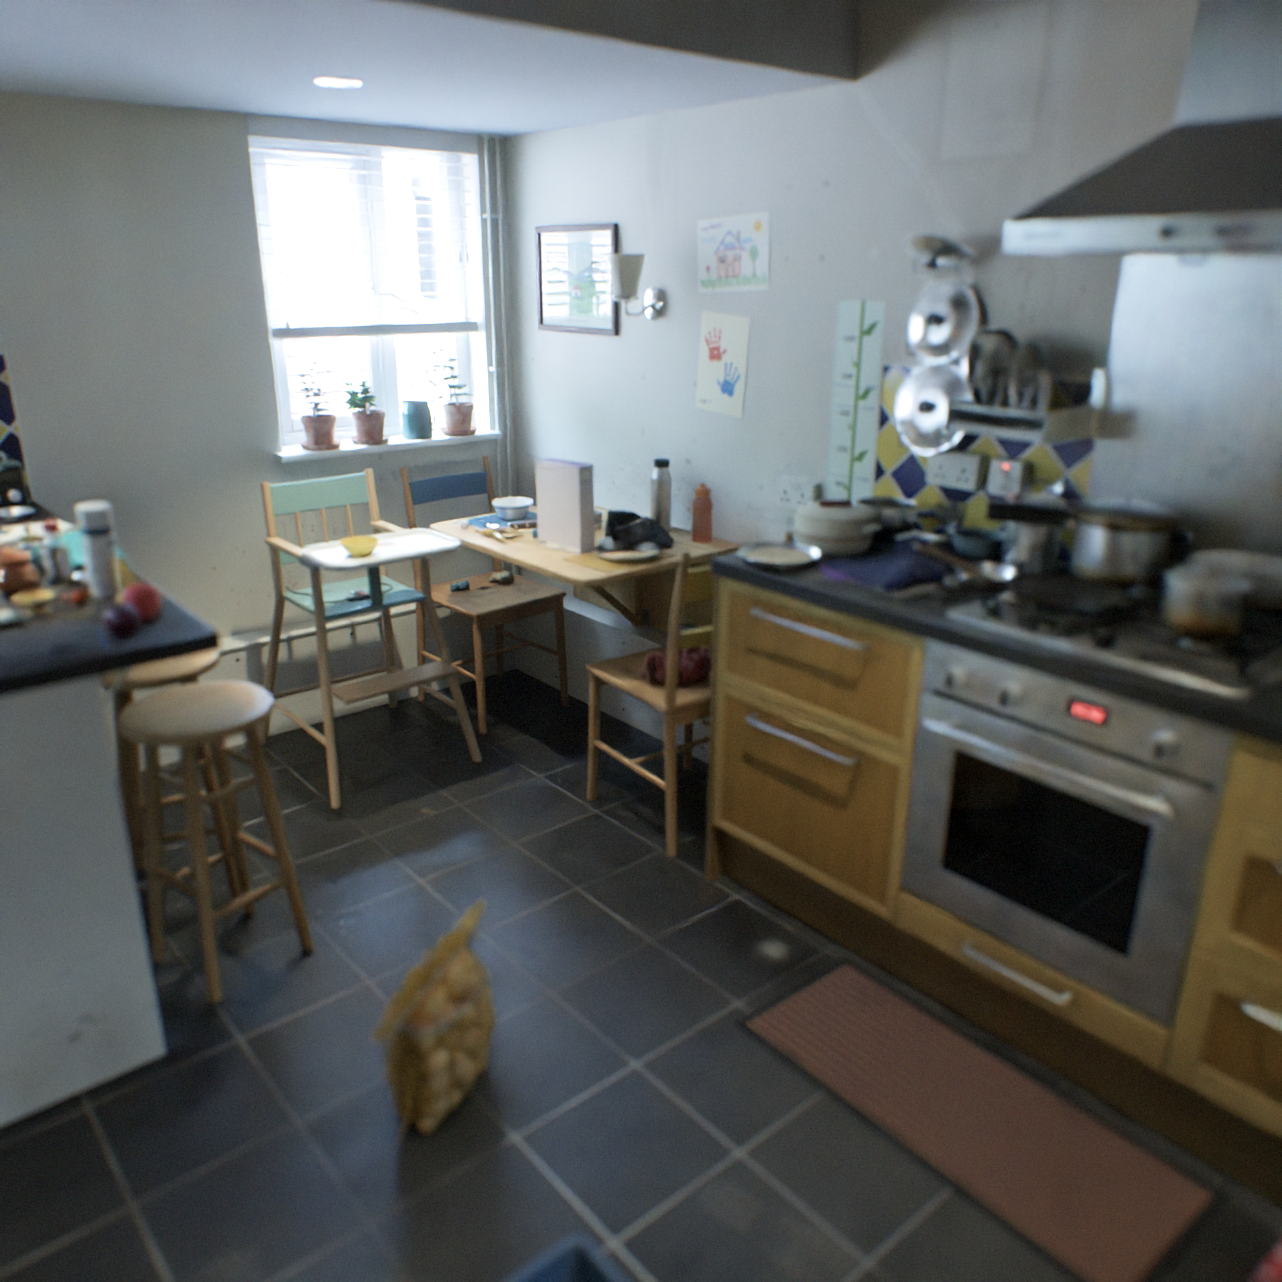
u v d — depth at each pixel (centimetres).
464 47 228.0
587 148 351.7
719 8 235.5
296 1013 235.7
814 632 232.4
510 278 401.0
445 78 265.5
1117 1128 204.5
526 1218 184.9
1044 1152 198.5
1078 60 225.4
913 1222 184.6
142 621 209.3
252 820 317.4
